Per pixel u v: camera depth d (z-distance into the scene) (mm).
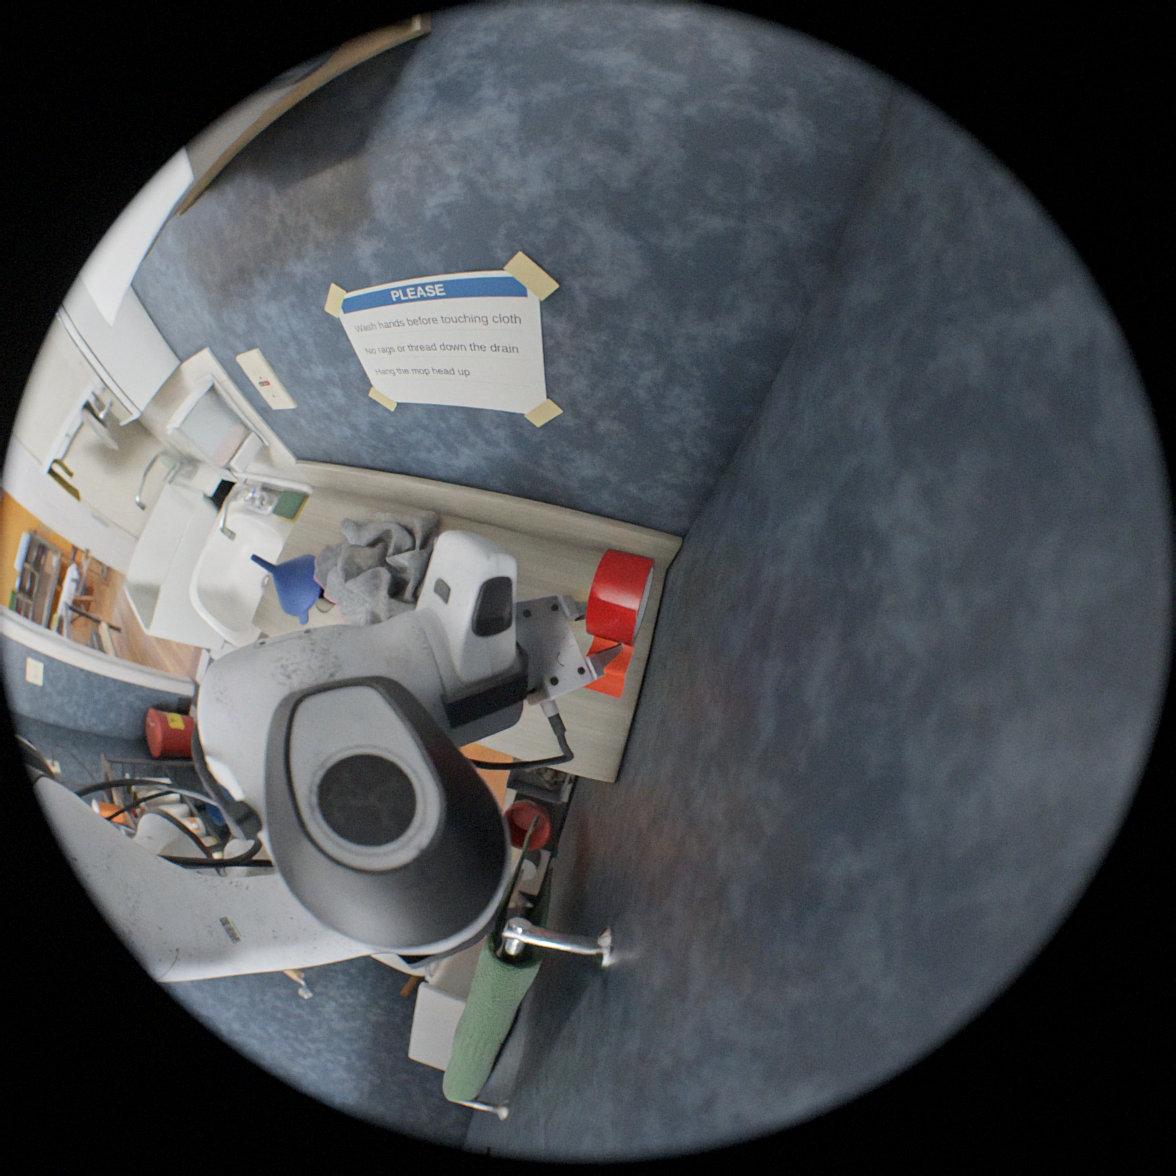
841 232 74
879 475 80
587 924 226
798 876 59
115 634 1017
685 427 257
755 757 116
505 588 166
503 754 1124
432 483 436
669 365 206
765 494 182
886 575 73
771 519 168
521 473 383
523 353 223
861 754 62
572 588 470
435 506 487
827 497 113
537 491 411
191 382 241
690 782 170
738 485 240
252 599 638
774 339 158
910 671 55
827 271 100
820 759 78
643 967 97
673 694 273
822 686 91
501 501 427
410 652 150
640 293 159
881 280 61
